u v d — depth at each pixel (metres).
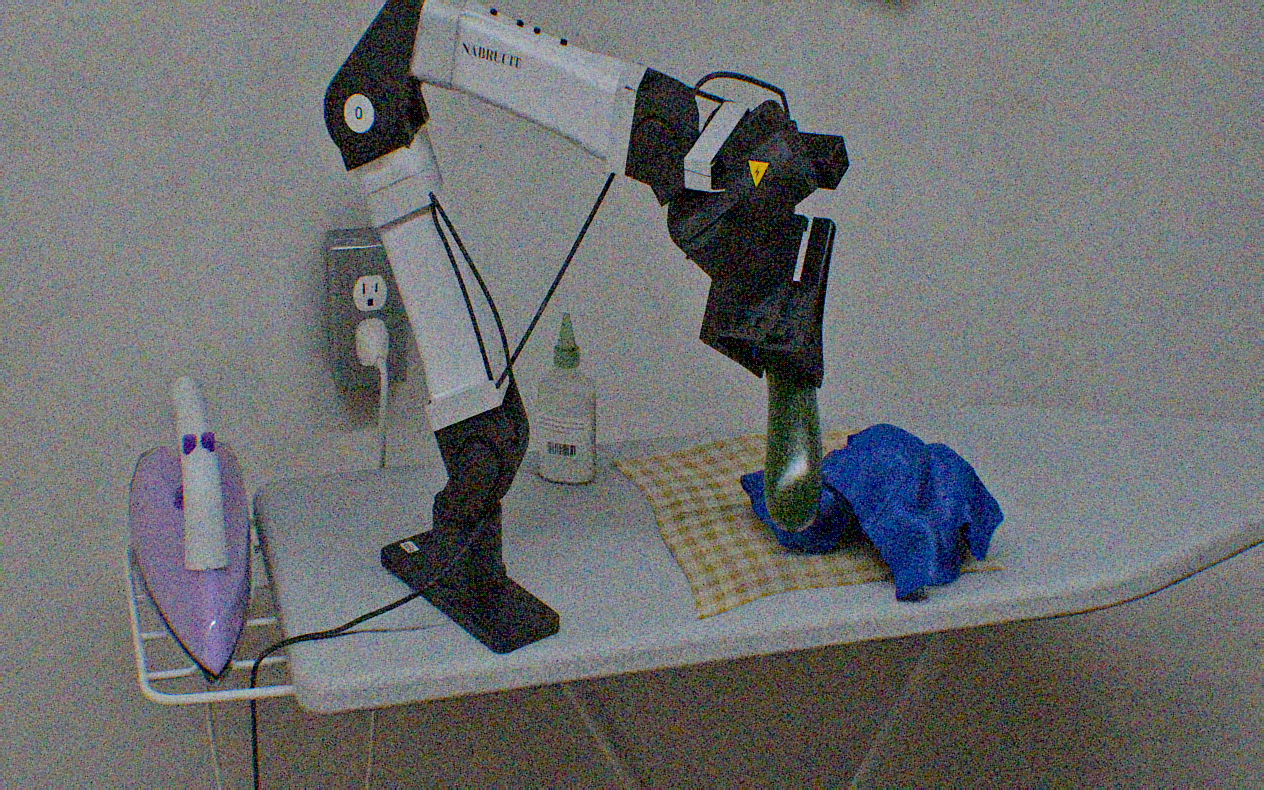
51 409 2.429
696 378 2.606
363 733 2.613
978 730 2.819
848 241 2.610
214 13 2.367
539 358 2.552
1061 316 2.703
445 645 2.103
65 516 2.462
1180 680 2.875
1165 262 2.720
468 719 2.642
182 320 2.440
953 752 2.818
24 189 2.364
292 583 2.197
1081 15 2.612
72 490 2.457
